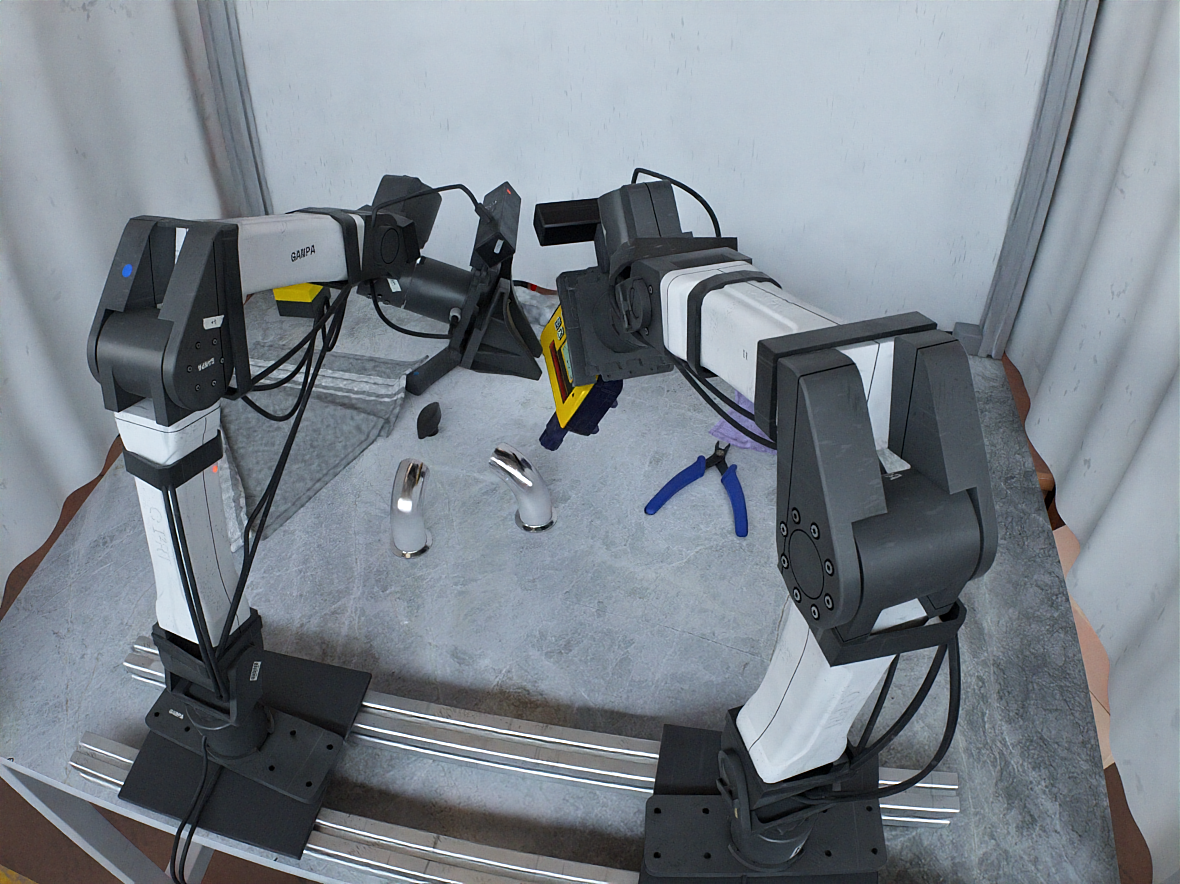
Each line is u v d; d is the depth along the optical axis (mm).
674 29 1032
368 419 1089
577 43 1090
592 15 1061
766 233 1244
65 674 801
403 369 1195
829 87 1059
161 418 509
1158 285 746
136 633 848
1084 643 1406
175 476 531
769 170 1173
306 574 918
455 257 1351
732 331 458
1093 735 738
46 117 826
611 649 844
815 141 1120
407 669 826
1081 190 973
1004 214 1122
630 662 832
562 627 865
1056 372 1000
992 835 671
